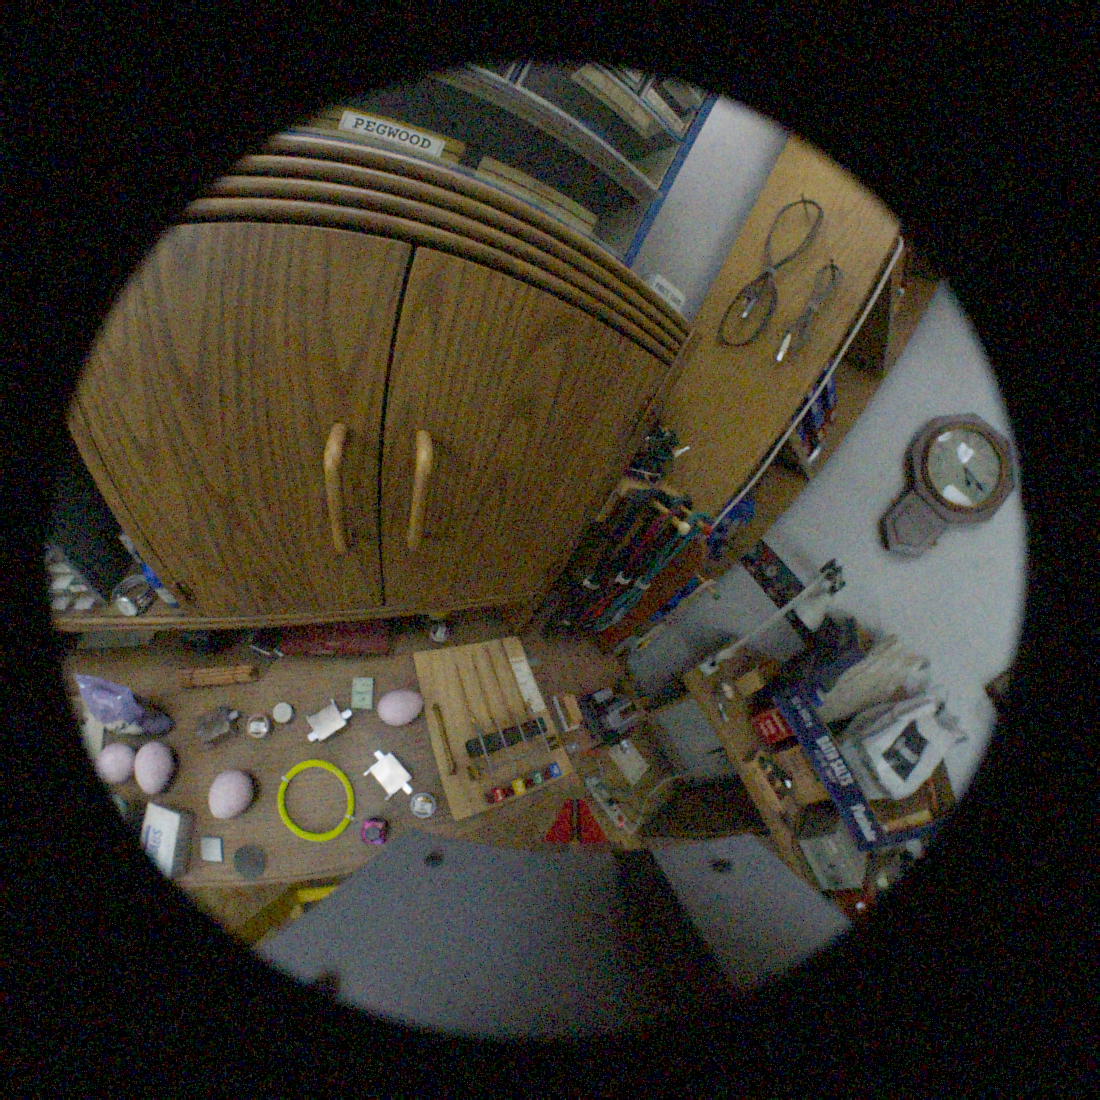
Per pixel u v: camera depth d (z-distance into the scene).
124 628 0.135
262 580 0.218
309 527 0.209
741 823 0.514
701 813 0.708
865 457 0.489
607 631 0.655
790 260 0.219
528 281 0.146
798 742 0.476
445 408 0.192
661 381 0.244
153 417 0.078
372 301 0.115
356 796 0.274
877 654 0.408
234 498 0.152
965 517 0.234
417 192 0.075
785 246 0.224
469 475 0.249
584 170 0.108
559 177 0.125
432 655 0.476
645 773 1.035
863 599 0.518
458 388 0.184
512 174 0.105
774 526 0.778
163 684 0.206
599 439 0.276
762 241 0.252
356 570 0.272
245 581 0.207
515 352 0.179
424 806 0.290
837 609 0.589
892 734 0.265
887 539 0.436
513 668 0.520
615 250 0.163
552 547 0.391
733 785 0.762
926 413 0.302
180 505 0.125
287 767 0.254
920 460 0.326
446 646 0.520
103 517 0.116
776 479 0.732
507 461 0.254
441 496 0.253
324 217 0.066
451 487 0.250
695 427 0.476
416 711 0.376
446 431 0.207
